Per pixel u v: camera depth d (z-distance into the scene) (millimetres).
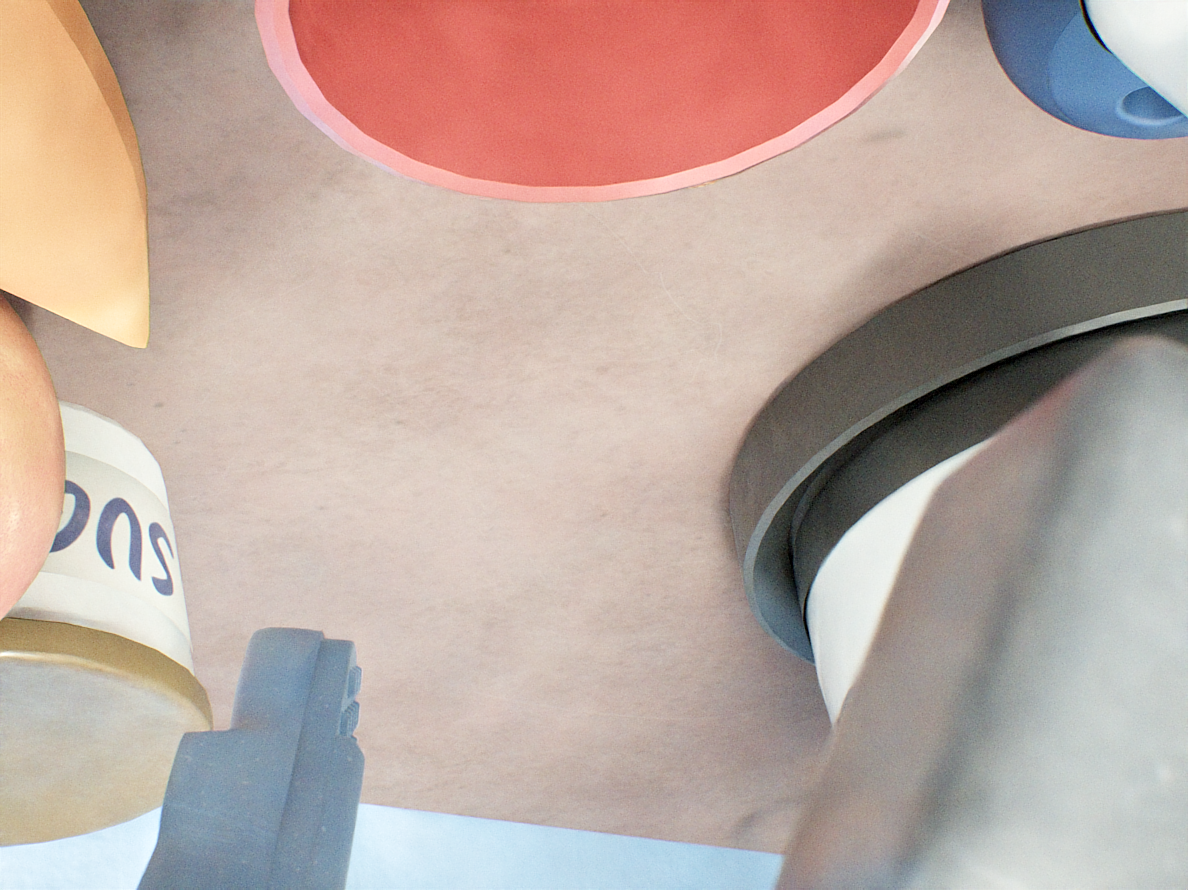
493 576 578
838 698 518
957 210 472
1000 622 85
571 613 600
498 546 565
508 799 696
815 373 508
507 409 514
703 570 589
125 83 409
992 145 455
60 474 418
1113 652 84
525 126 299
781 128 292
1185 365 87
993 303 481
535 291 478
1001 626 85
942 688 88
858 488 507
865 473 506
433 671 618
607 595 594
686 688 646
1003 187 467
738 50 300
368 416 509
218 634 586
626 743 672
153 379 487
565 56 306
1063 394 91
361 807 688
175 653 480
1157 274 472
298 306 472
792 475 509
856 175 458
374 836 686
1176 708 83
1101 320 471
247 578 563
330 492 534
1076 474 86
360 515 545
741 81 298
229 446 513
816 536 523
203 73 409
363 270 464
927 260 486
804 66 293
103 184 375
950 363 481
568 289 478
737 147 295
